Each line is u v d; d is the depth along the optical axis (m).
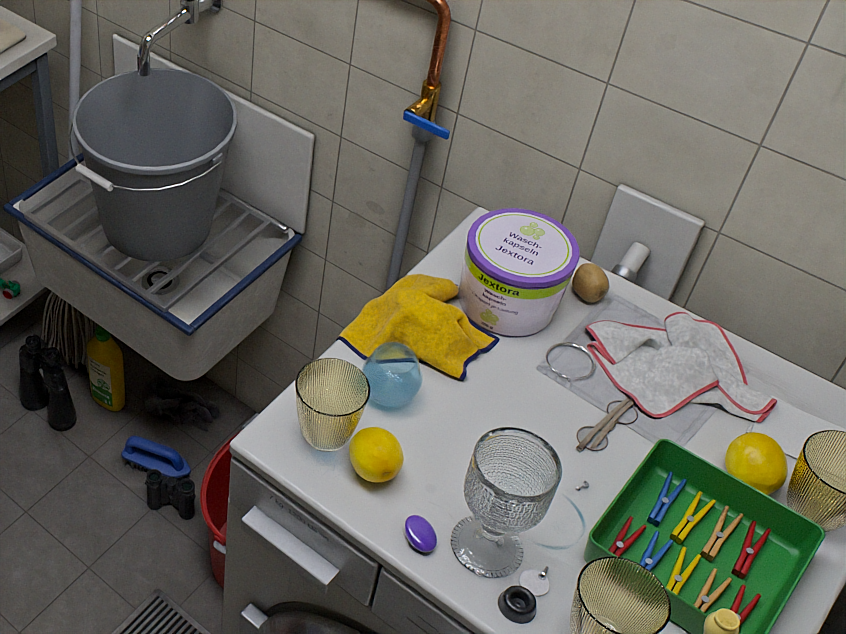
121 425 2.581
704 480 1.226
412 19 1.644
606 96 1.478
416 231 1.878
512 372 1.379
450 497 1.256
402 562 1.201
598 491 1.251
